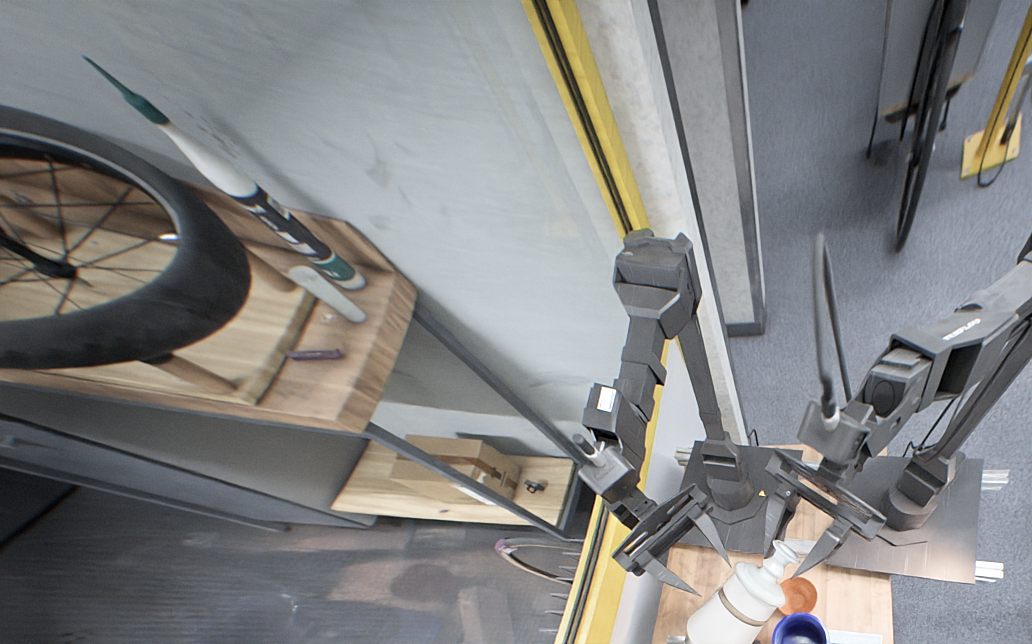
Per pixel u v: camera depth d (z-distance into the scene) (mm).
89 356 958
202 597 1978
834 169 2503
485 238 1065
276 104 990
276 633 1883
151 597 1995
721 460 714
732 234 1847
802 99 2696
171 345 980
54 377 1099
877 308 2142
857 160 2487
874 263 2244
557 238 1022
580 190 939
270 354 1085
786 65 2789
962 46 1990
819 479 294
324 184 1078
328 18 873
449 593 1872
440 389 1584
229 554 2050
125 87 985
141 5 949
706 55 1519
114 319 946
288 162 1066
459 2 809
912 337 275
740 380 2132
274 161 1074
